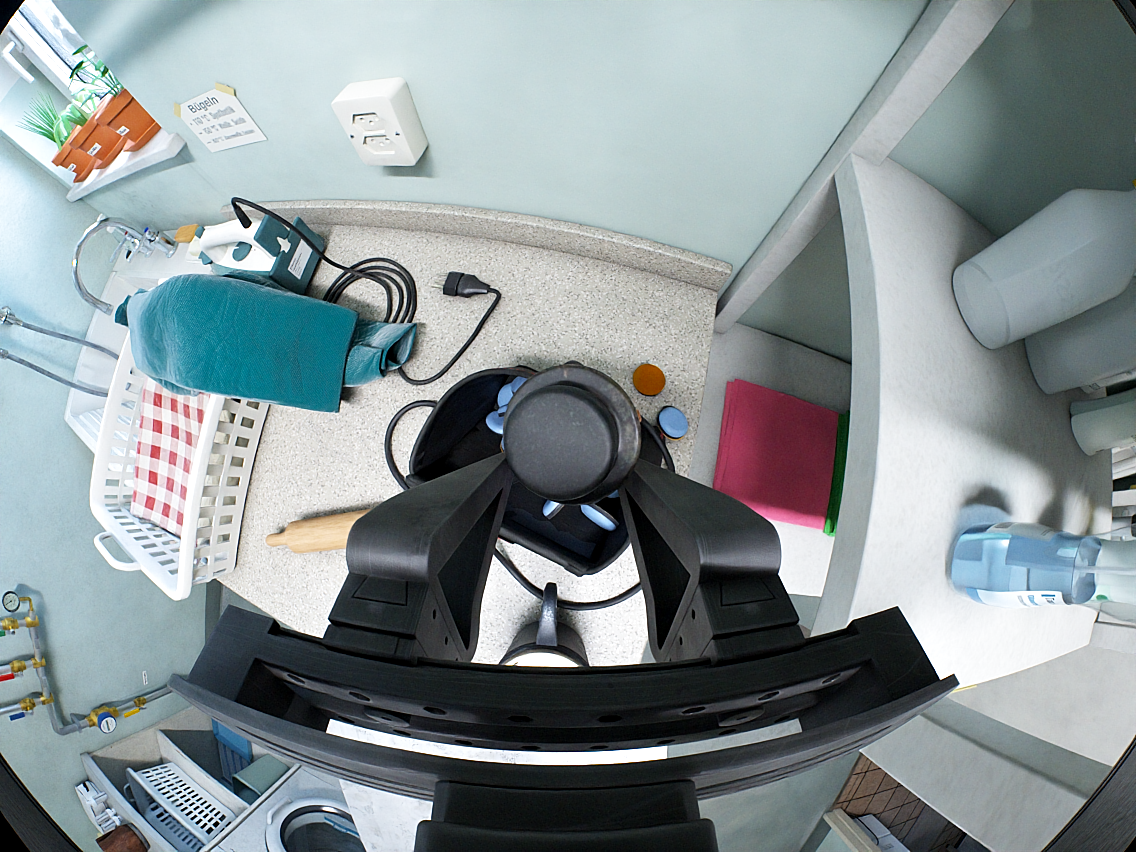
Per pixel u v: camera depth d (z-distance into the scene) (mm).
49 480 376
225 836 396
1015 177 134
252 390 302
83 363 461
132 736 462
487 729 63
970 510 147
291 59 195
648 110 251
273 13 137
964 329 169
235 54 166
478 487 100
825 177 229
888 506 148
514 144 320
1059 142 77
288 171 372
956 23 61
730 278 458
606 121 273
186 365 254
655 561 108
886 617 58
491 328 454
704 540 71
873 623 58
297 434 424
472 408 377
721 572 70
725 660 56
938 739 61
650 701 50
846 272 361
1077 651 315
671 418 420
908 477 150
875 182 187
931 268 176
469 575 102
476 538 112
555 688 53
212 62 163
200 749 802
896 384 159
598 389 117
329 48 193
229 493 366
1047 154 94
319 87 238
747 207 329
